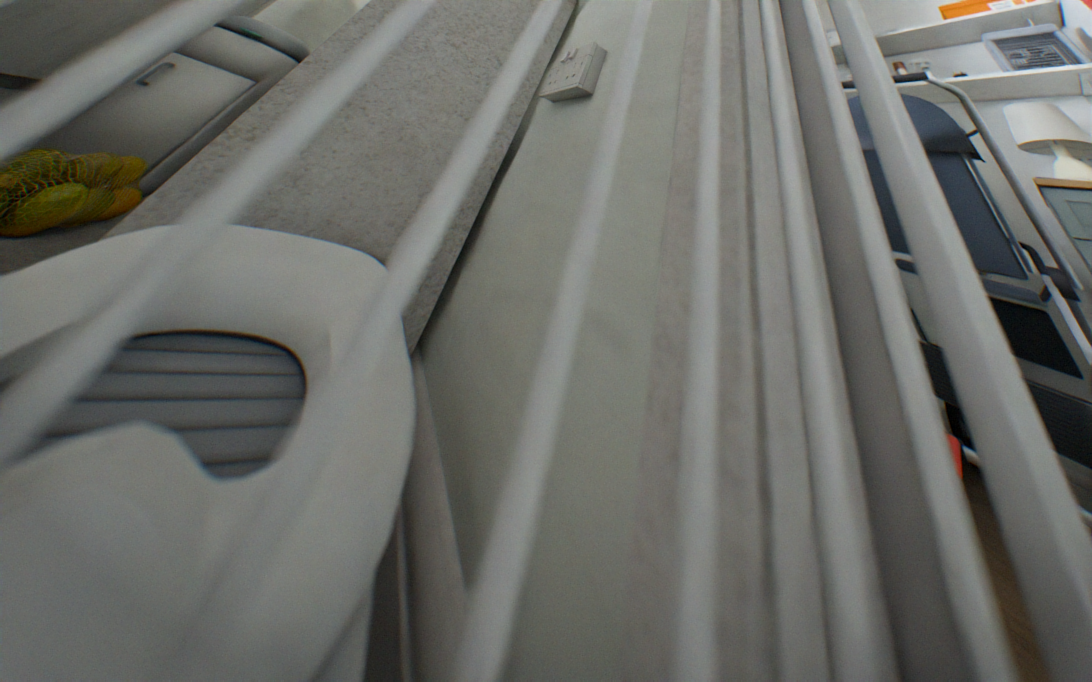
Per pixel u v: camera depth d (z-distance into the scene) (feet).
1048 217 3.615
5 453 0.183
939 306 0.516
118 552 0.271
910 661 0.362
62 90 0.265
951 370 0.476
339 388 0.234
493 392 0.823
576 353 0.701
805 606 0.354
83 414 0.510
